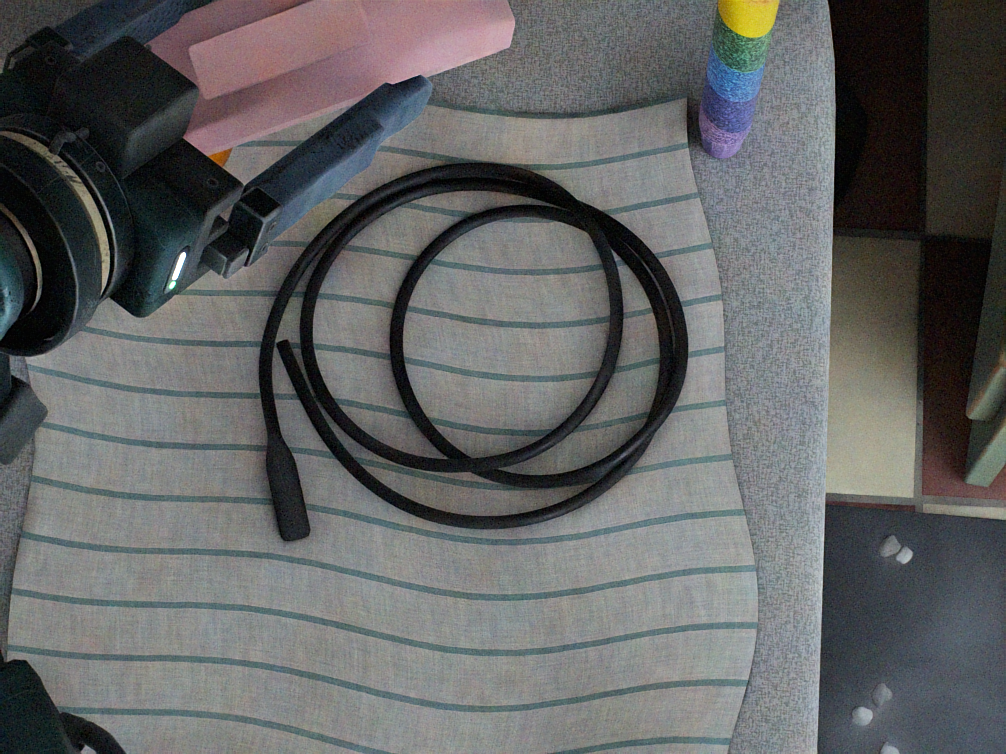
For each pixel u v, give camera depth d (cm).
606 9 118.3
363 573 111.6
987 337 184.7
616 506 112.3
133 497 112.4
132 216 81.9
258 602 111.3
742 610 111.1
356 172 90.5
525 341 114.2
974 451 197.7
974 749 197.3
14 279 79.1
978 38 212.5
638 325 114.4
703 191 116.1
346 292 114.8
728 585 111.4
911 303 206.7
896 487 202.9
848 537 201.5
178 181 83.3
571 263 115.1
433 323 114.4
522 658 110.7
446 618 111.1
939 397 204.7
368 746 109.7
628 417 113.3
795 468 112.9
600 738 109.8
